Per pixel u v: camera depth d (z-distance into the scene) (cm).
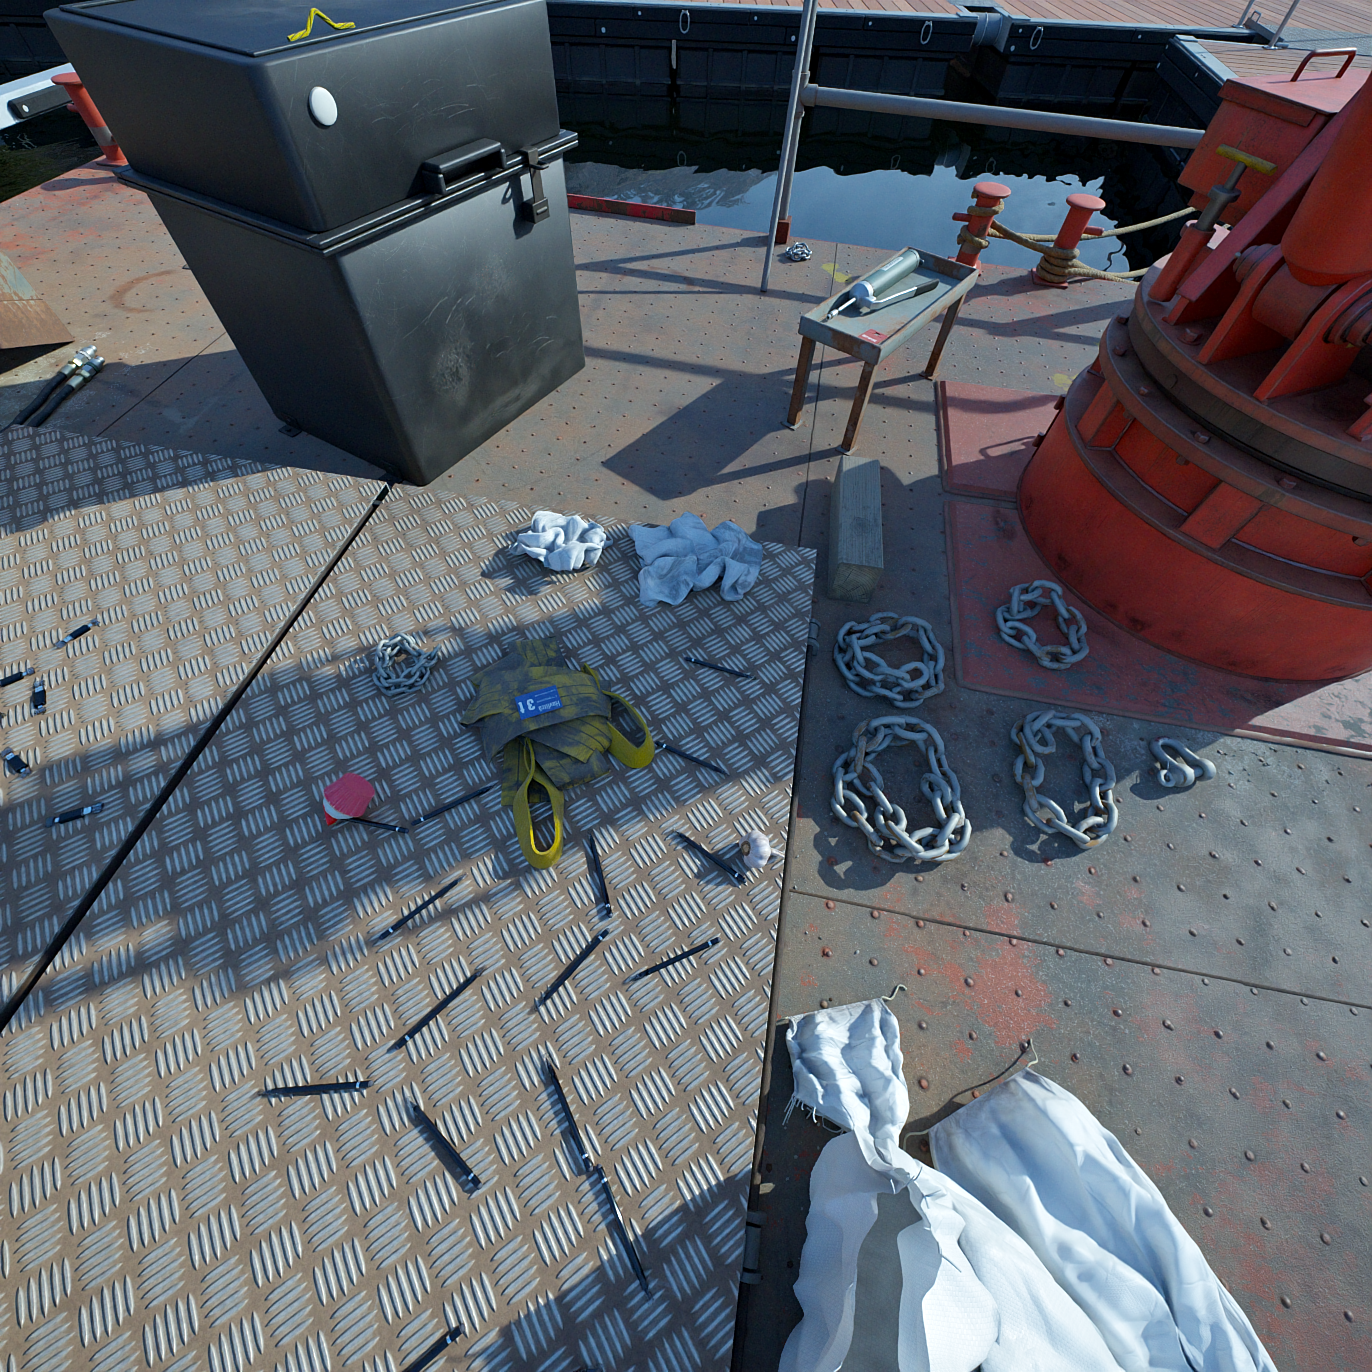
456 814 96.8
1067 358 207.0
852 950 99.5
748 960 86.1
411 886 90.3
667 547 125.1
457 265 138.1
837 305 164.9
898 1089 82.4
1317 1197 83.5
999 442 175.7
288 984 82.6
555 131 144.4
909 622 131.1
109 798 96.4
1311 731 123.8
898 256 172.4
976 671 129.6
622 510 157.2
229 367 188.4
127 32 100.9
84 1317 64.3
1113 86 562.9
